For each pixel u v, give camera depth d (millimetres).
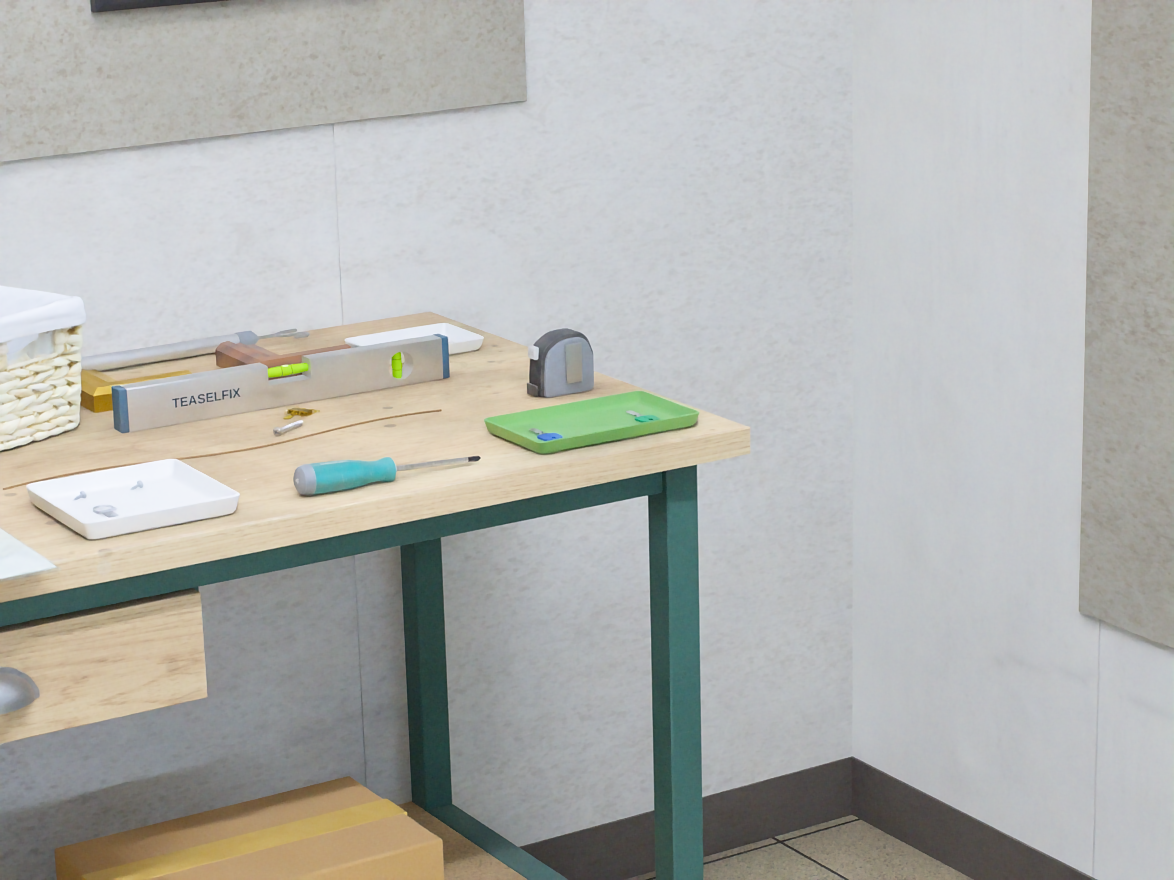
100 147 3202
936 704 3835
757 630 3886
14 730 2582
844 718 4006
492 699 3672
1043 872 3683
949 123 3606
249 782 3501
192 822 3017
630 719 3801
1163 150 3256
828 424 3875
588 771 3782
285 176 3348
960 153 3596
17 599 2559
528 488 2776
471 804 3690
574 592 3705
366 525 2686
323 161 3370
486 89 3457
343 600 3518
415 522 2771
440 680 3514
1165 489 3348
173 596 2645
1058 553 3558
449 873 3354
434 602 3484
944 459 3730
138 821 3429
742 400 3786
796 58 3712
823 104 3752
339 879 2900
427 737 3522
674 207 3658
